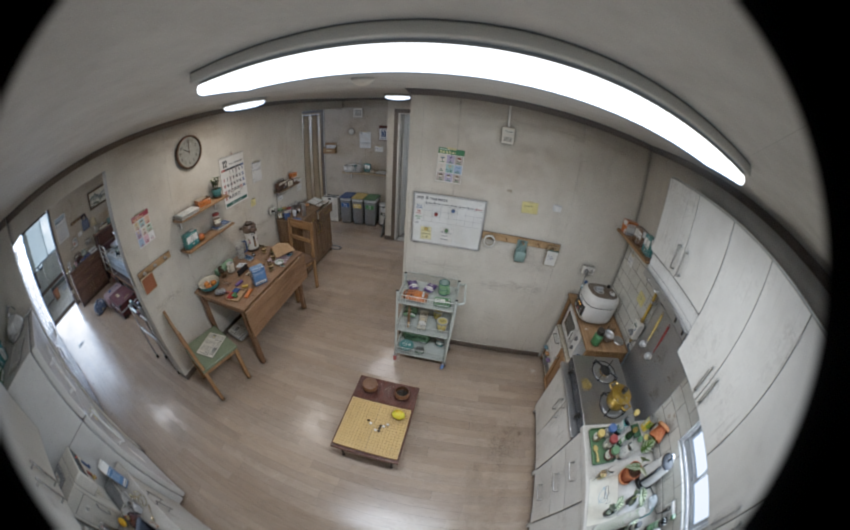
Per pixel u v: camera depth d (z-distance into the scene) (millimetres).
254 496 1369
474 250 2284
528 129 1709
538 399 2244
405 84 1449
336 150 4985
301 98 2964
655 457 790
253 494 1382
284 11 204
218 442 1692
